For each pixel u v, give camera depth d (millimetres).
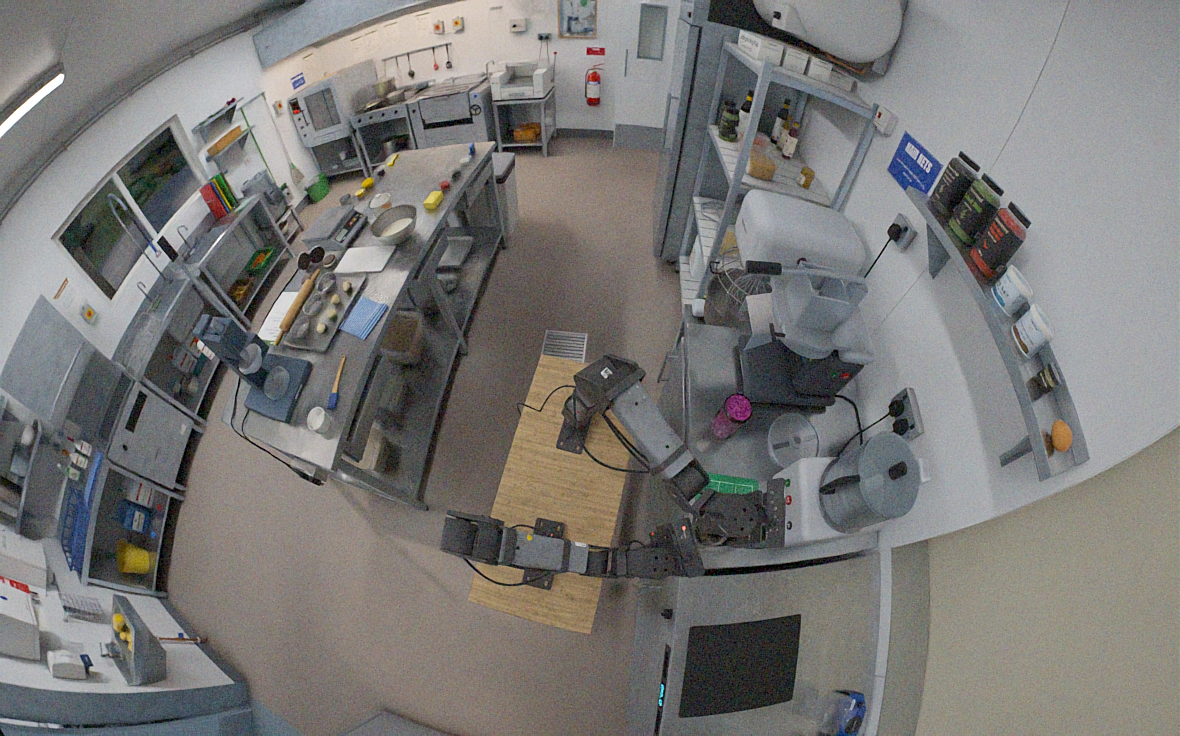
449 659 1216
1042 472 219
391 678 1089
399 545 1520
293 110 2376
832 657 603
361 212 1474
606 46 2781
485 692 1135
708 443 967
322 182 3183
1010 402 408
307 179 3146
